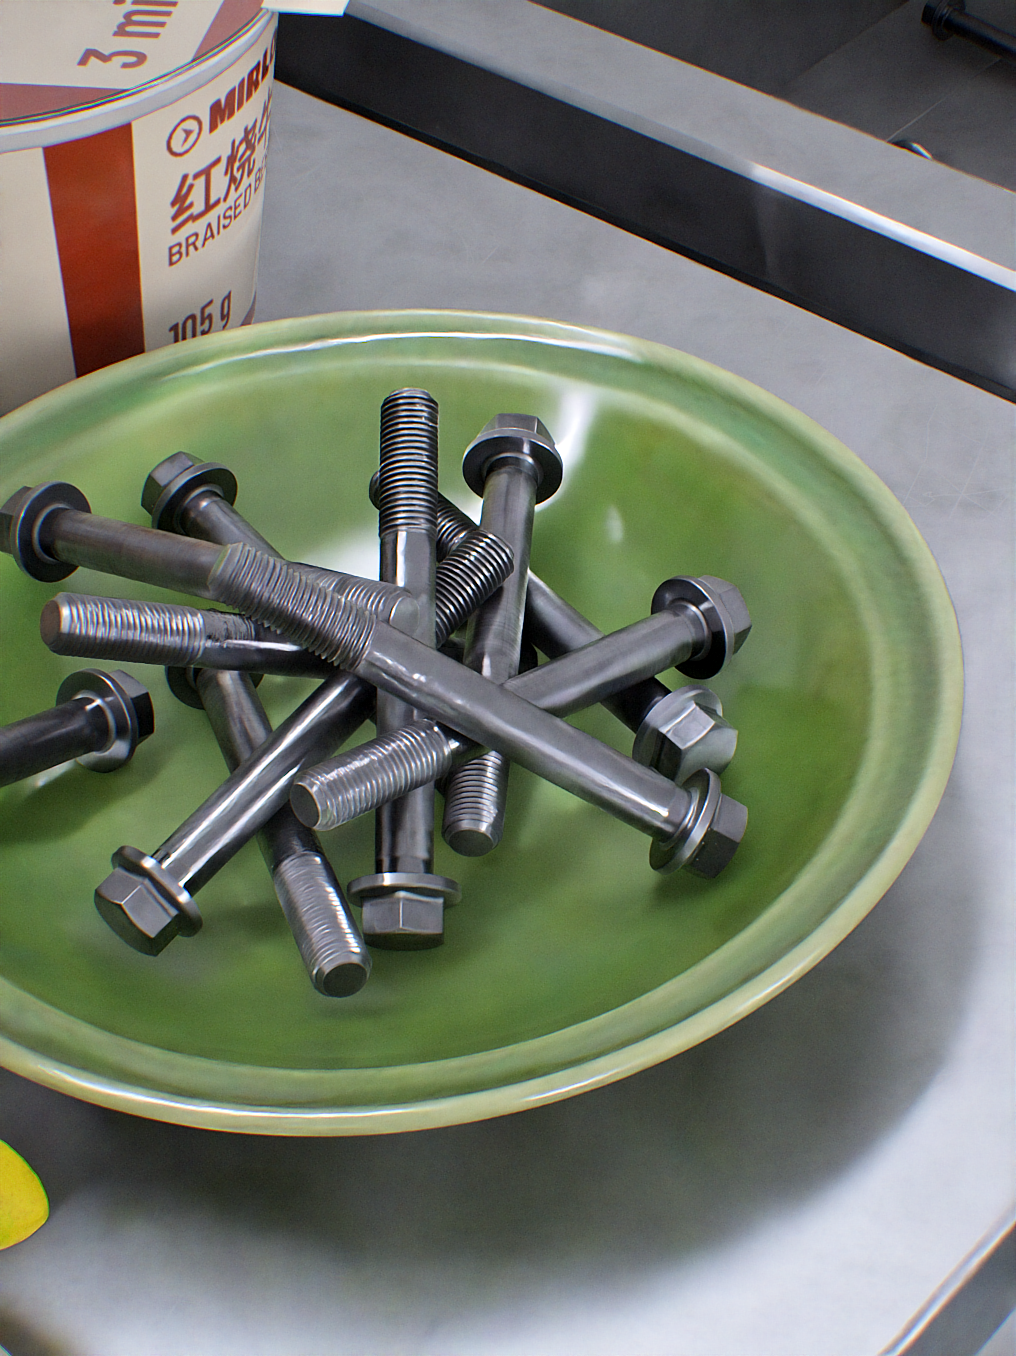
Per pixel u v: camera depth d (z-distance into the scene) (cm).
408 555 51.1
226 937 51.0
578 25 77.8
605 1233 47.7
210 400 59.0
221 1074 45.3
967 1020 51.0
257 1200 48.4
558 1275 47.1
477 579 52.6
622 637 52.1
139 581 53.8
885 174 71.7
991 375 70.4
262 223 70.9
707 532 56.8
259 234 65.2
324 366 59.5
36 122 56.3
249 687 53.9
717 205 73.6
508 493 55.2
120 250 60.0
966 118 111.2
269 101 62.7
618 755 49.5
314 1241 47.8
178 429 58.7
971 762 55.9
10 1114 50.0
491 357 59.5
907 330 71.5
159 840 53.0
